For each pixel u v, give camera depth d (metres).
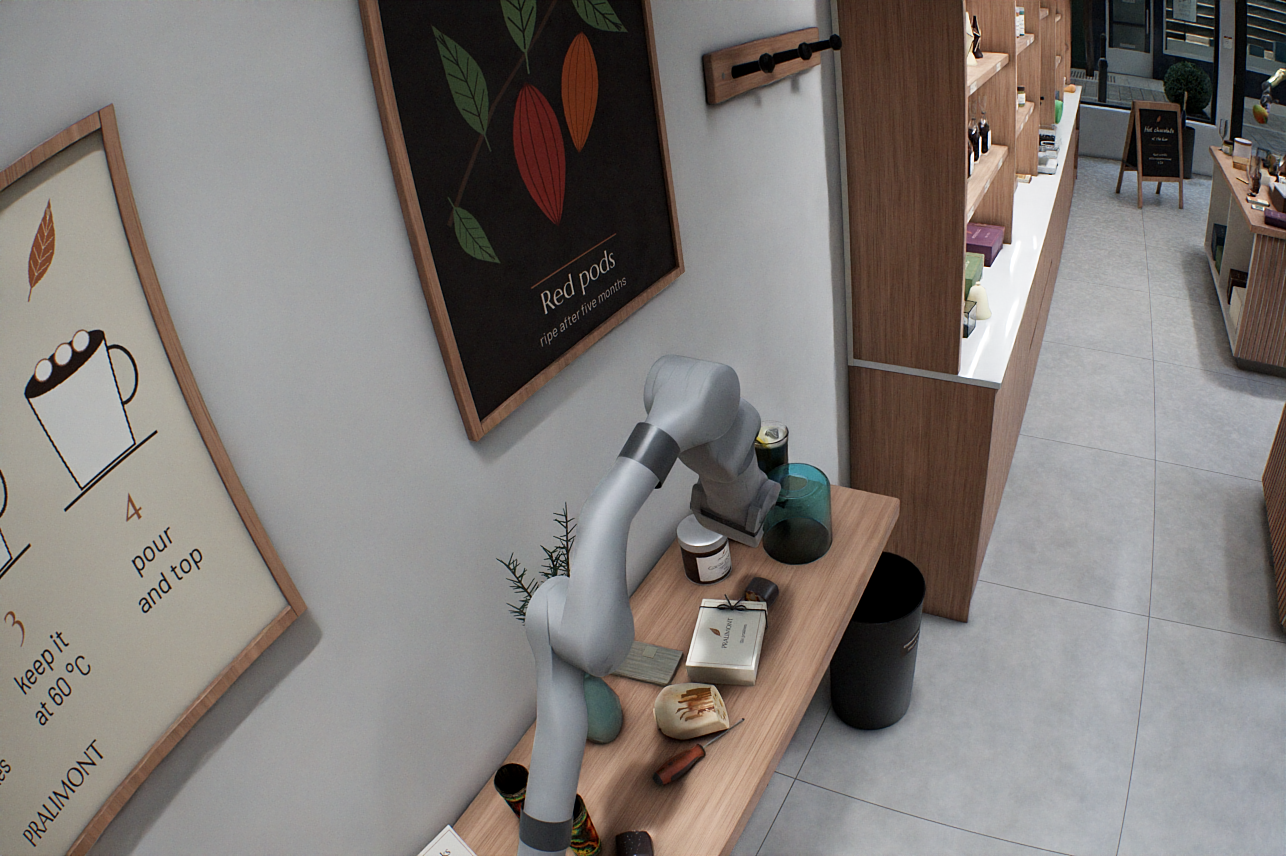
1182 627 2.125
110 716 0.408
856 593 1.134
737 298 1.330
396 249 0.654
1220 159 3.861
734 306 1.325
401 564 0.727
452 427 0.768
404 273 0.669
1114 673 2.035
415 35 0.596
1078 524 2.591
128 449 0.424
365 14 0.536
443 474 0.767
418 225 0.656
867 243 1.765
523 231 0.800
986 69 1.844
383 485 0.691
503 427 0.843
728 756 0.911
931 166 1.588
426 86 0.627
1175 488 2.677
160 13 0.360
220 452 0.502
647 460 0.618
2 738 0.292
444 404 0.752
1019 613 2.291
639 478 0.611
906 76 1.497
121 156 0.364
